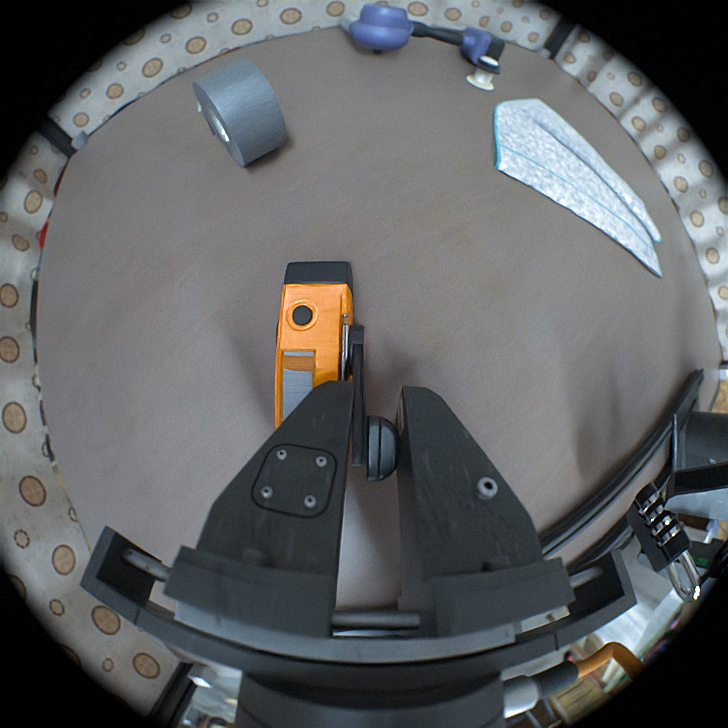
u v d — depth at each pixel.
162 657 0.146
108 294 0.178
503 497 0.061
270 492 0.059
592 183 0.204
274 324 0.185
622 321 0.201
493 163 0.200
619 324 0.200
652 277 0.209
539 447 0.190
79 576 0.130
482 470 0.069
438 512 0.058
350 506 0.182
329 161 0.192
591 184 0.204
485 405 0.189
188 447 0.178
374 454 0.088
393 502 0.184
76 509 0.165
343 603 0.178
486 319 0.192
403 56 0.207
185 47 0.142
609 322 0.199
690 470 0.070
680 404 0.179
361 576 0.180
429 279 0.191
